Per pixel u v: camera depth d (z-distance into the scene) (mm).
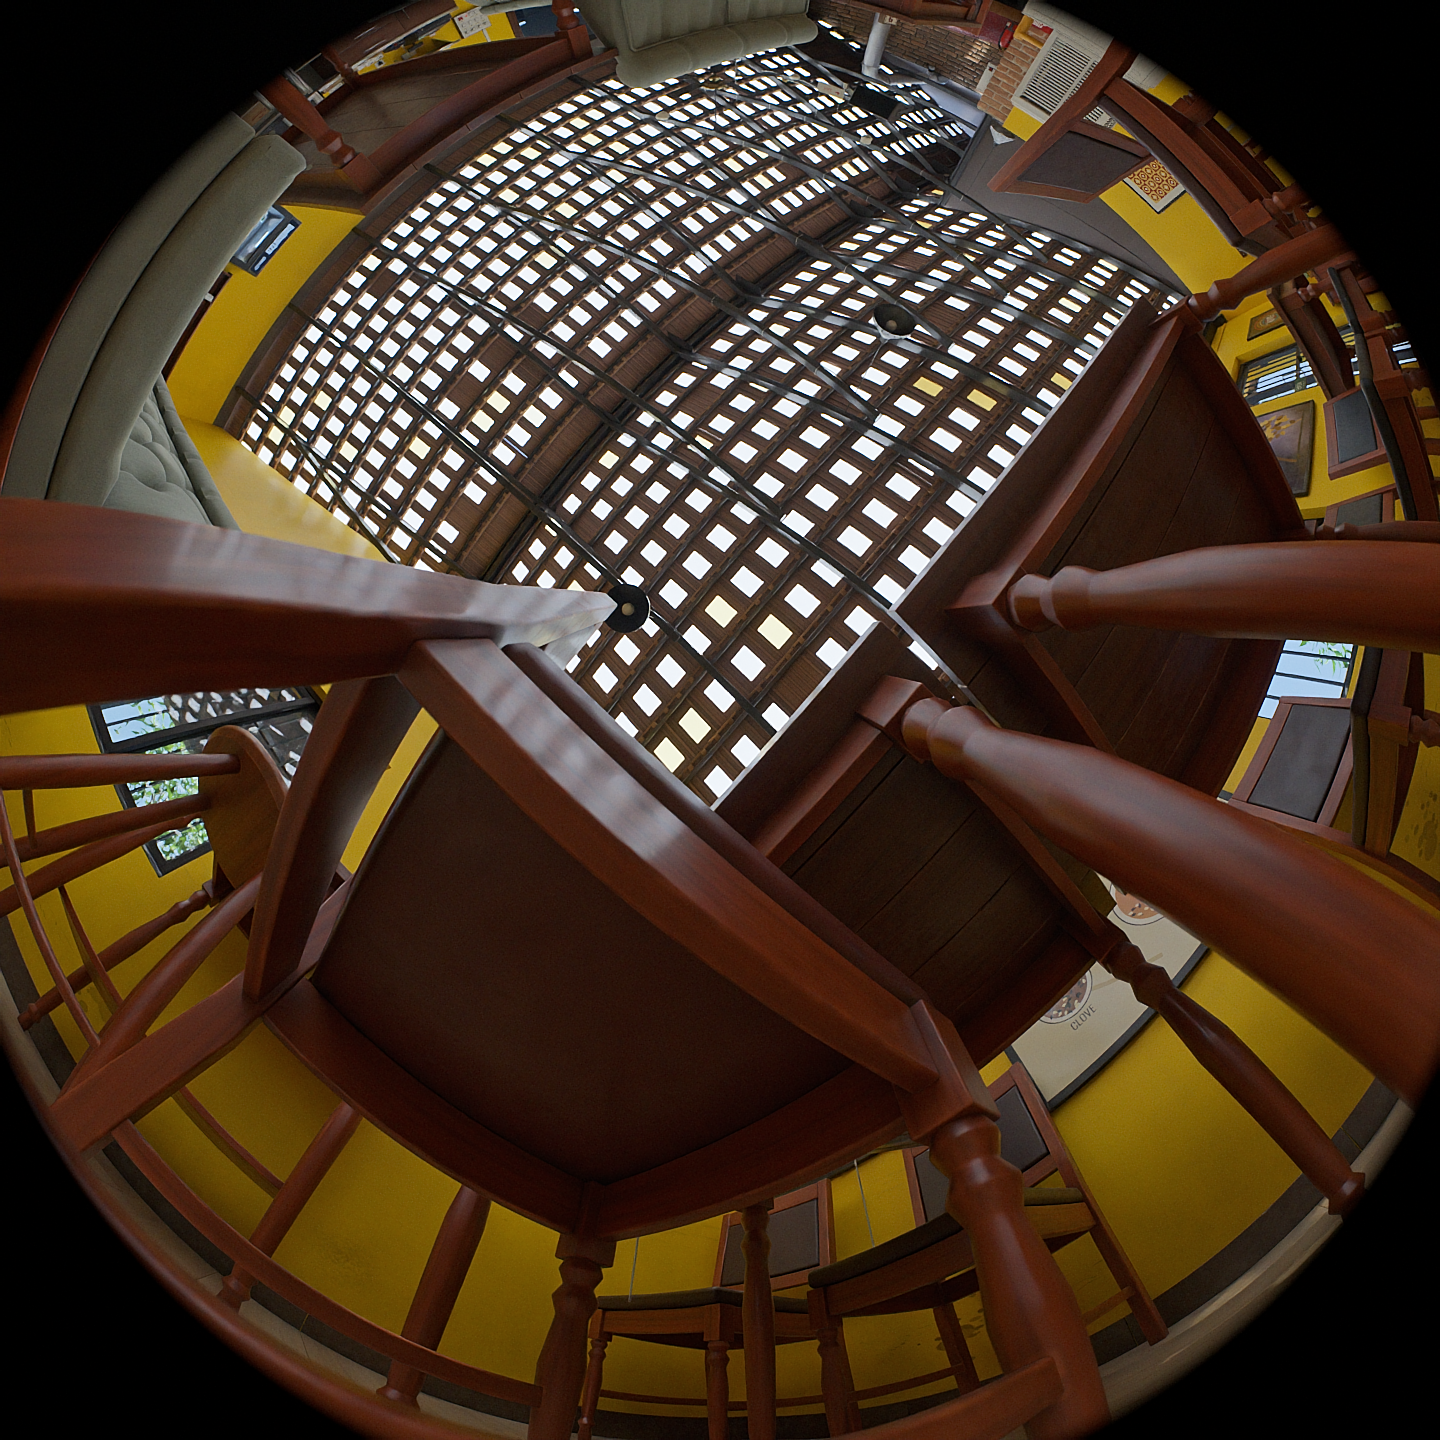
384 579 143
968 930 598
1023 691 533
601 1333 406
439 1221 560
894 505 2740
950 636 522
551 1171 298
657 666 3253
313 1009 254
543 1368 96
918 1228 407
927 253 2830
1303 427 652
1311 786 469
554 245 2630
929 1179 744
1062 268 2235
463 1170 241
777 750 549
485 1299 421
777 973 180
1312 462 634
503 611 232
